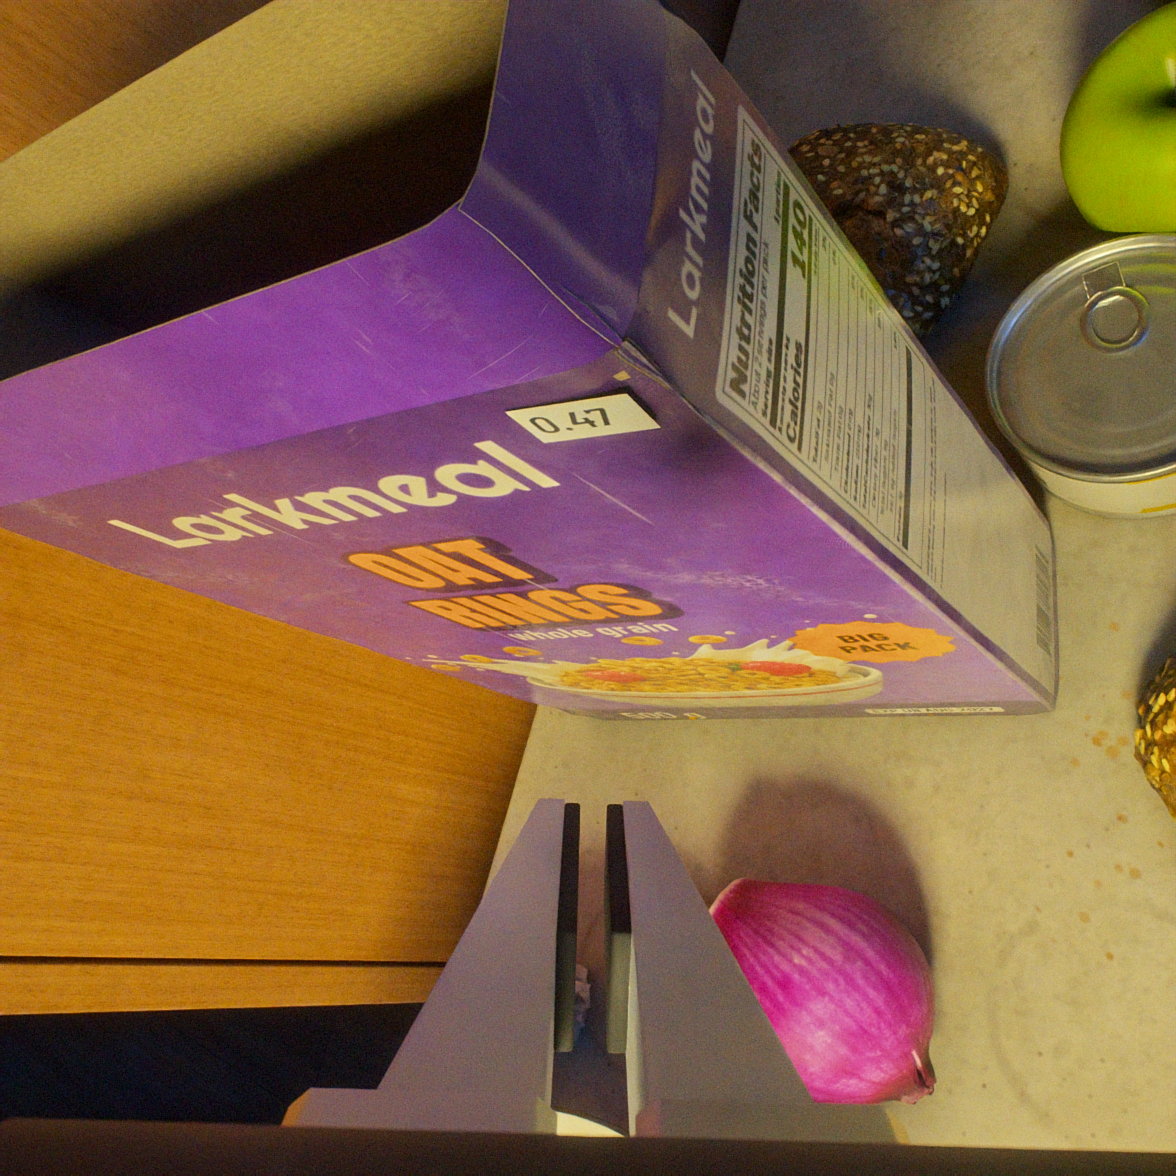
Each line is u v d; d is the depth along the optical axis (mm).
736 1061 82
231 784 410
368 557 250
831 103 480
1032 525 337
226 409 183
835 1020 309
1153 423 328
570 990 105
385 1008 1416
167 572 284
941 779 366
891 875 366
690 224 163
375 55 184
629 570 240
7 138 321
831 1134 70
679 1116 72
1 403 198
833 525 203
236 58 186
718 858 404
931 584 247
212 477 210
